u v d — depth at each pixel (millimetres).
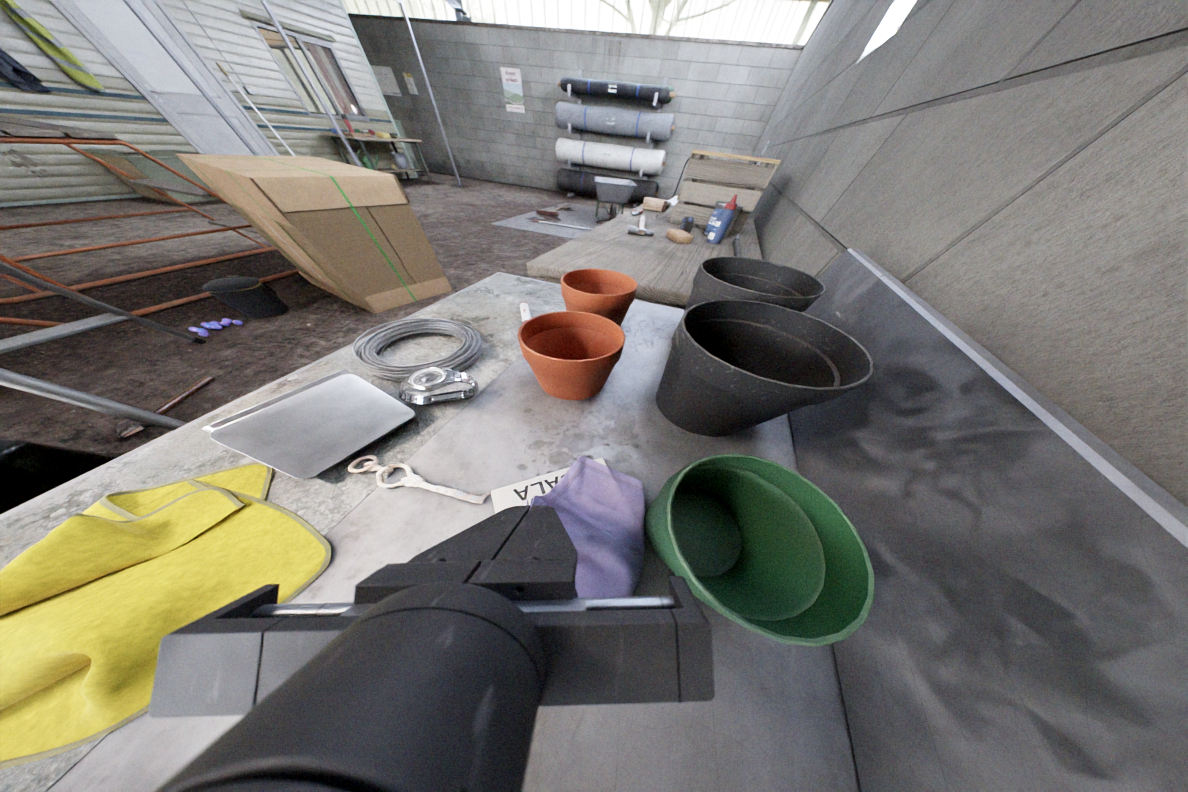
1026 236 200
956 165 291
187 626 68
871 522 192
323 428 230
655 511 169
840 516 156
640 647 68
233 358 1351
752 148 4635
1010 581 123
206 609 165
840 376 231
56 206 2640
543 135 5303
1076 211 178
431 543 206
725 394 213
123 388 1161
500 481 247
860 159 523
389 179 1410
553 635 67
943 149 320
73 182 2739
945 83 370
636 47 4057
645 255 785
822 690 168
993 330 194
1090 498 113
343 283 1562
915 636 146
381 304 1759
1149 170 155
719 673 169
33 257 1215
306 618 71
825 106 994
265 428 211
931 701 131
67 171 2695
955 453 163
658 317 510
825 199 608
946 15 444
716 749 147
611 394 345
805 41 3772
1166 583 92
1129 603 96
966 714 119
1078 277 164
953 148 305
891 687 146
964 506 149
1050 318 168
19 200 2562
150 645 146
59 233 2208
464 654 51
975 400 164
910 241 308
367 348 332
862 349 221
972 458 154
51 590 153
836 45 1323
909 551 164
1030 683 108
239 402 284
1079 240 171
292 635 66
